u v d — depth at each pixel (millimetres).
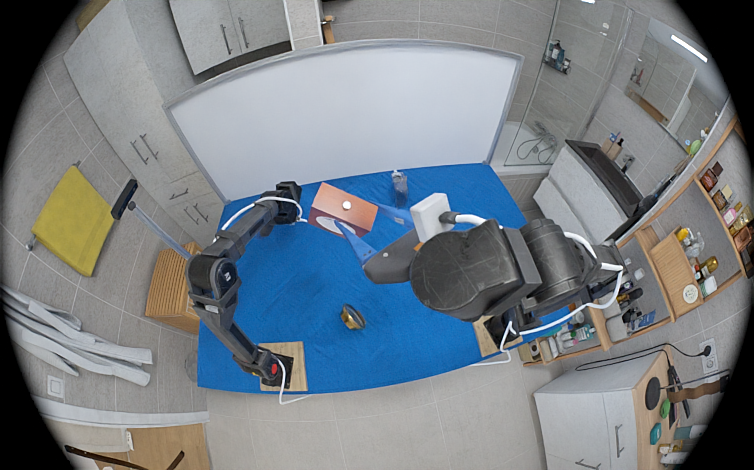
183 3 351
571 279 136
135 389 488
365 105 711
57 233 228
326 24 530
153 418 496
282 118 685
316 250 779
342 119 744
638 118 581
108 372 323
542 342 893
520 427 864
